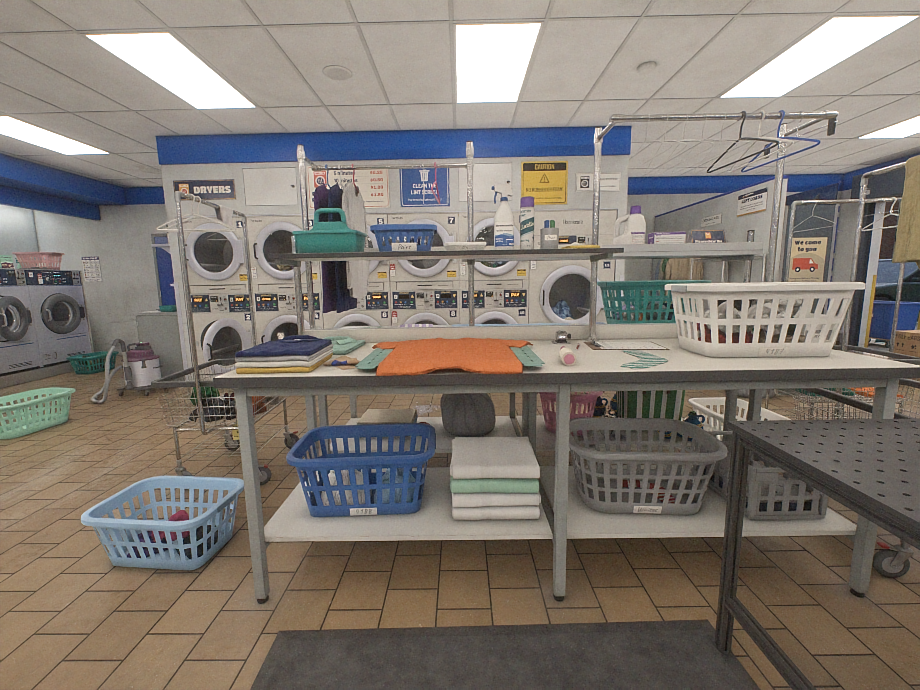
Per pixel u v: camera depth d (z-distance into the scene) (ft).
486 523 5.320
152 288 23.133
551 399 8.152
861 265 20.888
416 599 5.124
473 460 5.461
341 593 5.244
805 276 14.219
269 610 4.987
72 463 9.242
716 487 5.963
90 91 11.304
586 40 9.317
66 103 12.009
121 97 11.704
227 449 9.897
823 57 10.144
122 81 10.790
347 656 4.315
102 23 8.391
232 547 6.197
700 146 17.033
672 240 7.185
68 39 8.907
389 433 6.412
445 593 5.215
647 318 8.255
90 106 12.244
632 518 5.372
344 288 7.752
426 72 10.633
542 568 5.637
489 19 8.504
